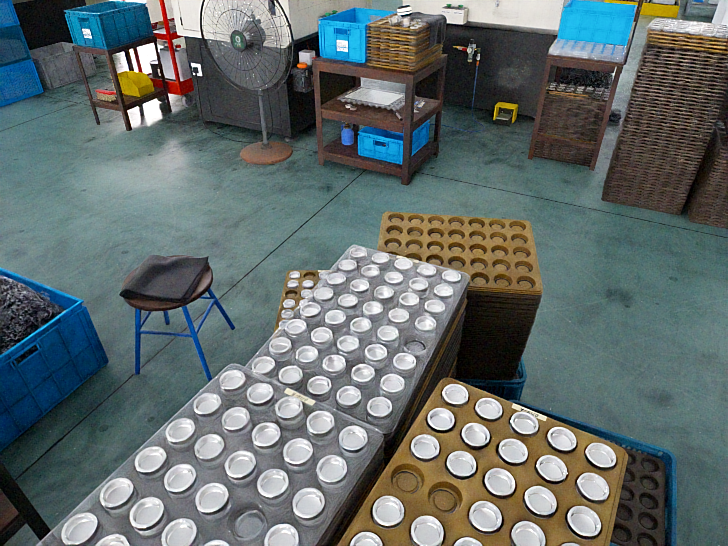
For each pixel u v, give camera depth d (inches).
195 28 132.51
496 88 153.09
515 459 28.83
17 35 162.76
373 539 25.04
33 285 71.48
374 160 122.73
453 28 149.20
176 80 153.88
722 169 100.63
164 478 26.58
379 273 44.43
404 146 115.43
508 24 139.49
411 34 103.62
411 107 109.73
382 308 40.44
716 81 96.95
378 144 129.09
